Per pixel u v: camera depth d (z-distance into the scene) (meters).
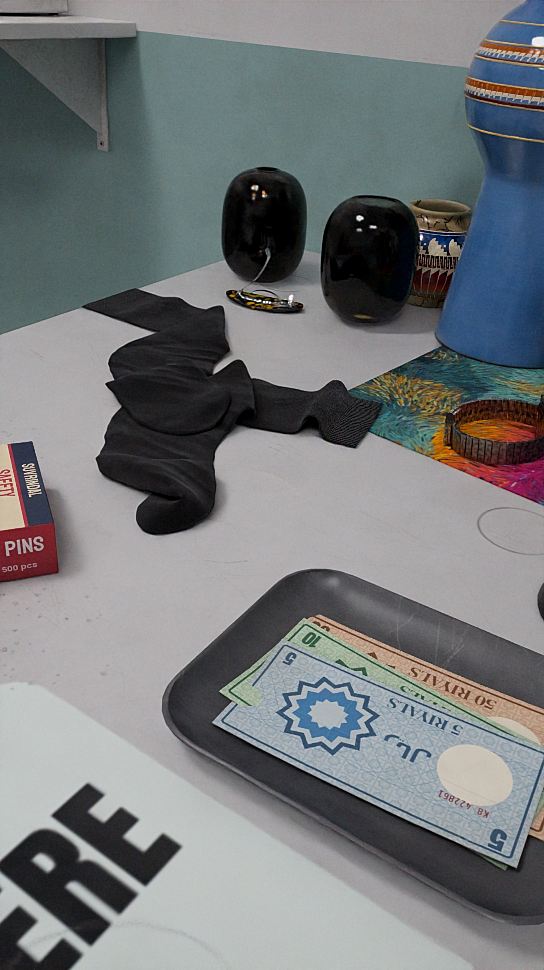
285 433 0.649
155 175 1.193
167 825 0.345
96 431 0.635
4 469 0.510
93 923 0.308
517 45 0.667
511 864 0.329
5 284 1.482
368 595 0.462
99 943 0.302
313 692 0.405
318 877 0.329
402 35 0.919
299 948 0.305
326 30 0.966
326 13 0.958
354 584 0.466
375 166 0.997
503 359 0.780
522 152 0.699
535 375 0.770
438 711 0.399
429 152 0.953
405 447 0.641
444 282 0.880
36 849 0.333
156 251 1.248
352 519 0.551
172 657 0.431
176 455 0.604
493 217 0.751
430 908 0.321
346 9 0.943
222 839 0.341
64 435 0.626
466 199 0.950
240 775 0.348
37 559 0.473
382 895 0.325
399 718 0.394
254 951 0.303
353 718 0.393
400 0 0.906
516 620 0.471
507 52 0.672
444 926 0.315
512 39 0.671
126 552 0.506
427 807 0.352
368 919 0.316
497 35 0.687
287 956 0.302
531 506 0.577
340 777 0.363
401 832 0.345
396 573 0.503
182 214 1.192
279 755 0.371
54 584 0.476
